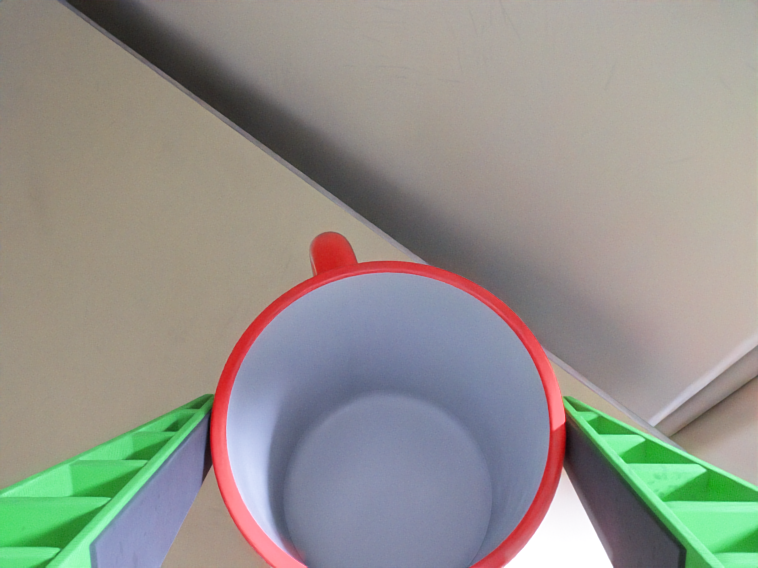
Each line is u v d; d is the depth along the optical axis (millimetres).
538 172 232
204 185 292
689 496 114
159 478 112
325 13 254
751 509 98
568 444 141
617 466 114
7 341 254
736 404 258
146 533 106
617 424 136
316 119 319
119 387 244
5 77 326
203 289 265
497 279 305
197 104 317
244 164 298
